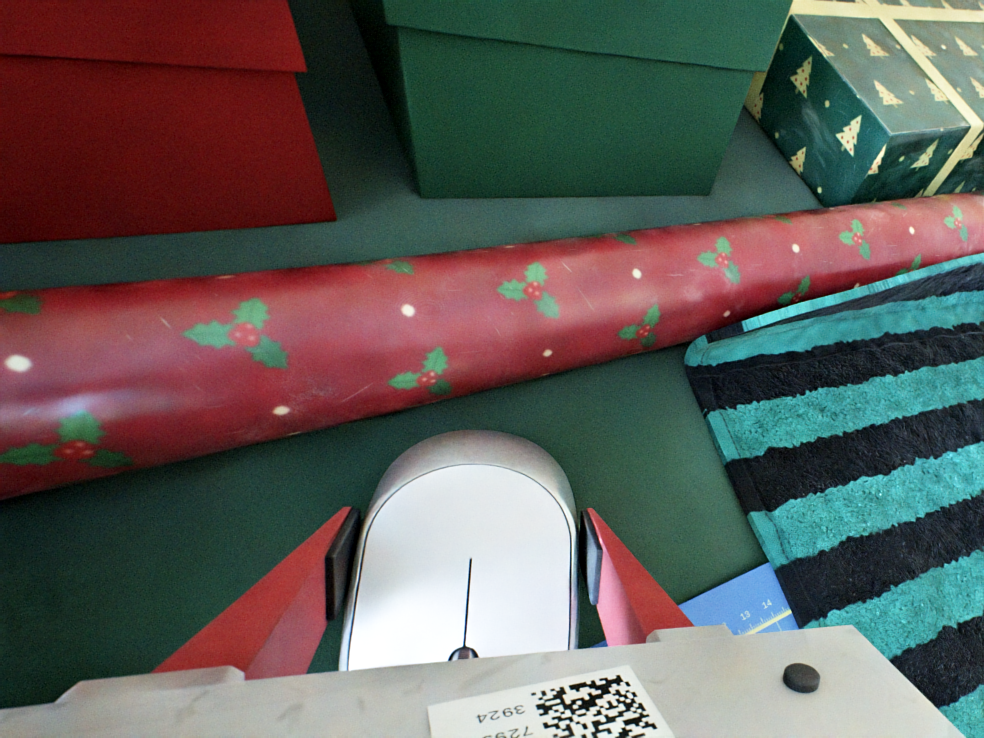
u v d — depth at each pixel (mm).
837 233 271
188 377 152
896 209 298
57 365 140
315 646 138
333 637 172
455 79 216
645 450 237
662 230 233
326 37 273
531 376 213
